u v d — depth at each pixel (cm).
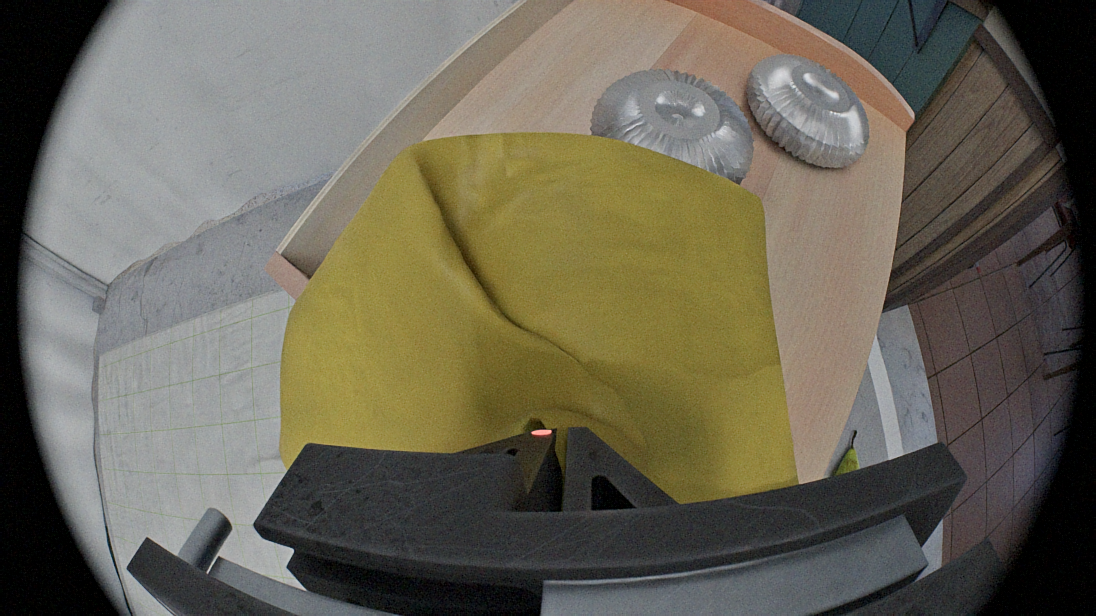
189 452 41.9
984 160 57.8
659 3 28.1
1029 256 111.2
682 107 19.8
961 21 44.8
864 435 38.5
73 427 36.9
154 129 32.8
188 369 45.9
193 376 45.5
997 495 90.5
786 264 20.4
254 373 45.2
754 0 23.8
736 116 19.4
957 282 124.3
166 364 46.3
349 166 20.2
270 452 41.9
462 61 23.0
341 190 20.6
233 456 41.7
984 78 47.5
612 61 25.7
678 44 26.2
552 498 7.6
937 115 70.4
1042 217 130.6
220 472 41.0
